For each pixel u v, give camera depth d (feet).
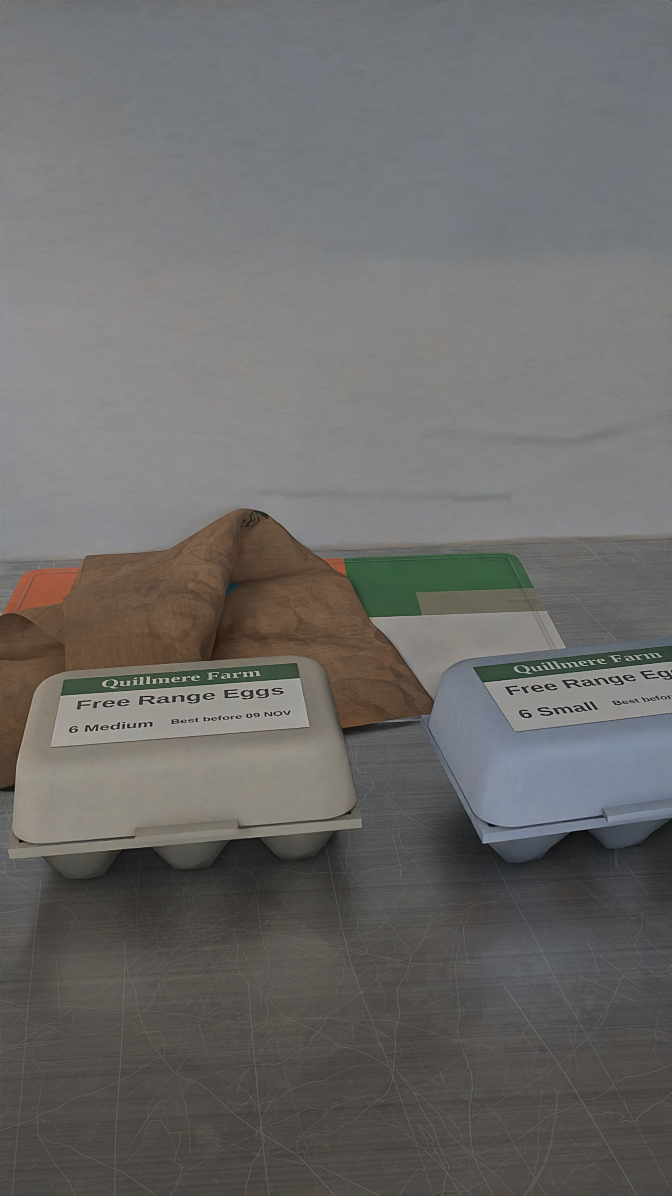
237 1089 1.332
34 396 2.857
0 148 2.616
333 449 2.959
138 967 1.521
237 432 2.925
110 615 2.329
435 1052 1.379
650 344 2.893
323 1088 1.331
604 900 1.631
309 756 1.603
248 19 2.536
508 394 2.926
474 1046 1.386
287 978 1.498
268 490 2.995
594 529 3.095
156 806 1.591
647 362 2.912
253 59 2.570
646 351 2.900
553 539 3.100
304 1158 1.244
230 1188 1.211
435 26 2.564
